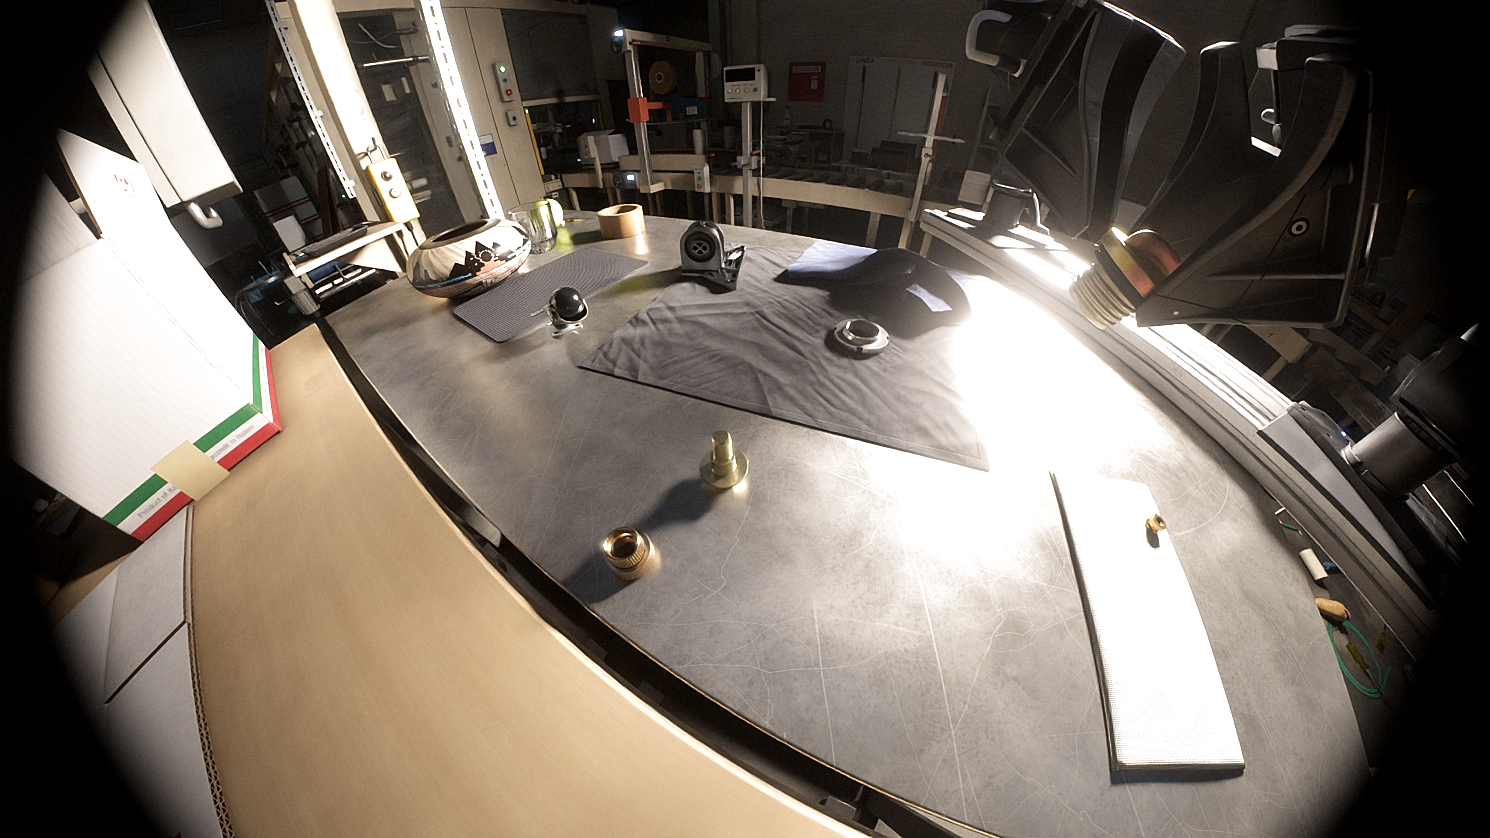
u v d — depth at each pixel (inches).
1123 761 3.83
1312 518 5.86
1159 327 13.92
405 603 6.57
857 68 122.45
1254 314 3.37
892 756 4.80
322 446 10.19
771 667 6.11
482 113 72.34
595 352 13.98
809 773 23.88
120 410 5.07
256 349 13.77
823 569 7.58
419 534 7.96
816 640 6.46
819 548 7.96
